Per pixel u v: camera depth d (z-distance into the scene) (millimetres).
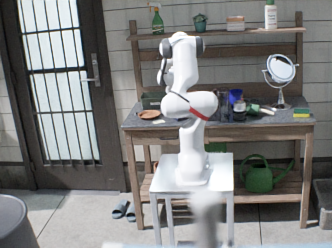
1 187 3747
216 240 530
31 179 3629
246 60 2965
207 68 3032
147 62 3083
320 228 2768
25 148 3516
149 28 2991
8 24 3144
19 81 3314
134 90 3180
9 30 3162
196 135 1895
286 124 2518
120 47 3071
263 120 2562
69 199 3491
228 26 2729
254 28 2774
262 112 2623
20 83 3319
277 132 2566
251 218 2996
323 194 3103
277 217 2967
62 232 3041
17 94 3361
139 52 3002
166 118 2751
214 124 2589
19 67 3267
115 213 3194
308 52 2870
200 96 1850
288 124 2516
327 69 2891
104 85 3189
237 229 2891
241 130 2598
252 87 2955
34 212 3331
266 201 2809
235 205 3183
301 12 2704
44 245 2898
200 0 2857
